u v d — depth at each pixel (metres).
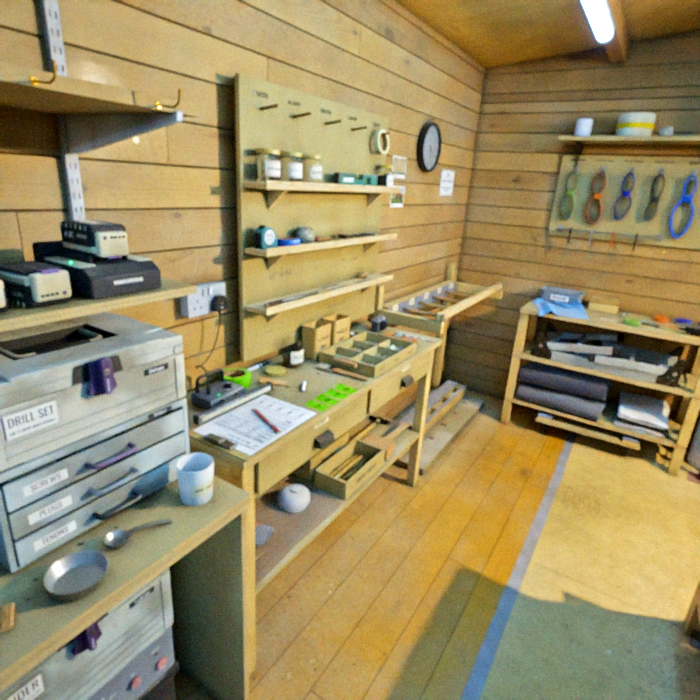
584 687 1.517
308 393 1.576
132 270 0.918
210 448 1.233
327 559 1.955
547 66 2.877
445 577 1.904
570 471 2.687
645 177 2.742
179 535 0.970
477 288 3.188
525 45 2.640
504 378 3.511
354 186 1.801
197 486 1.039
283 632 1.632
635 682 1.544
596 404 2.865
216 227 1.484
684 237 2.716
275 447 1.275
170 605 1.120
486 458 2.762
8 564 0.846
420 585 1.858
